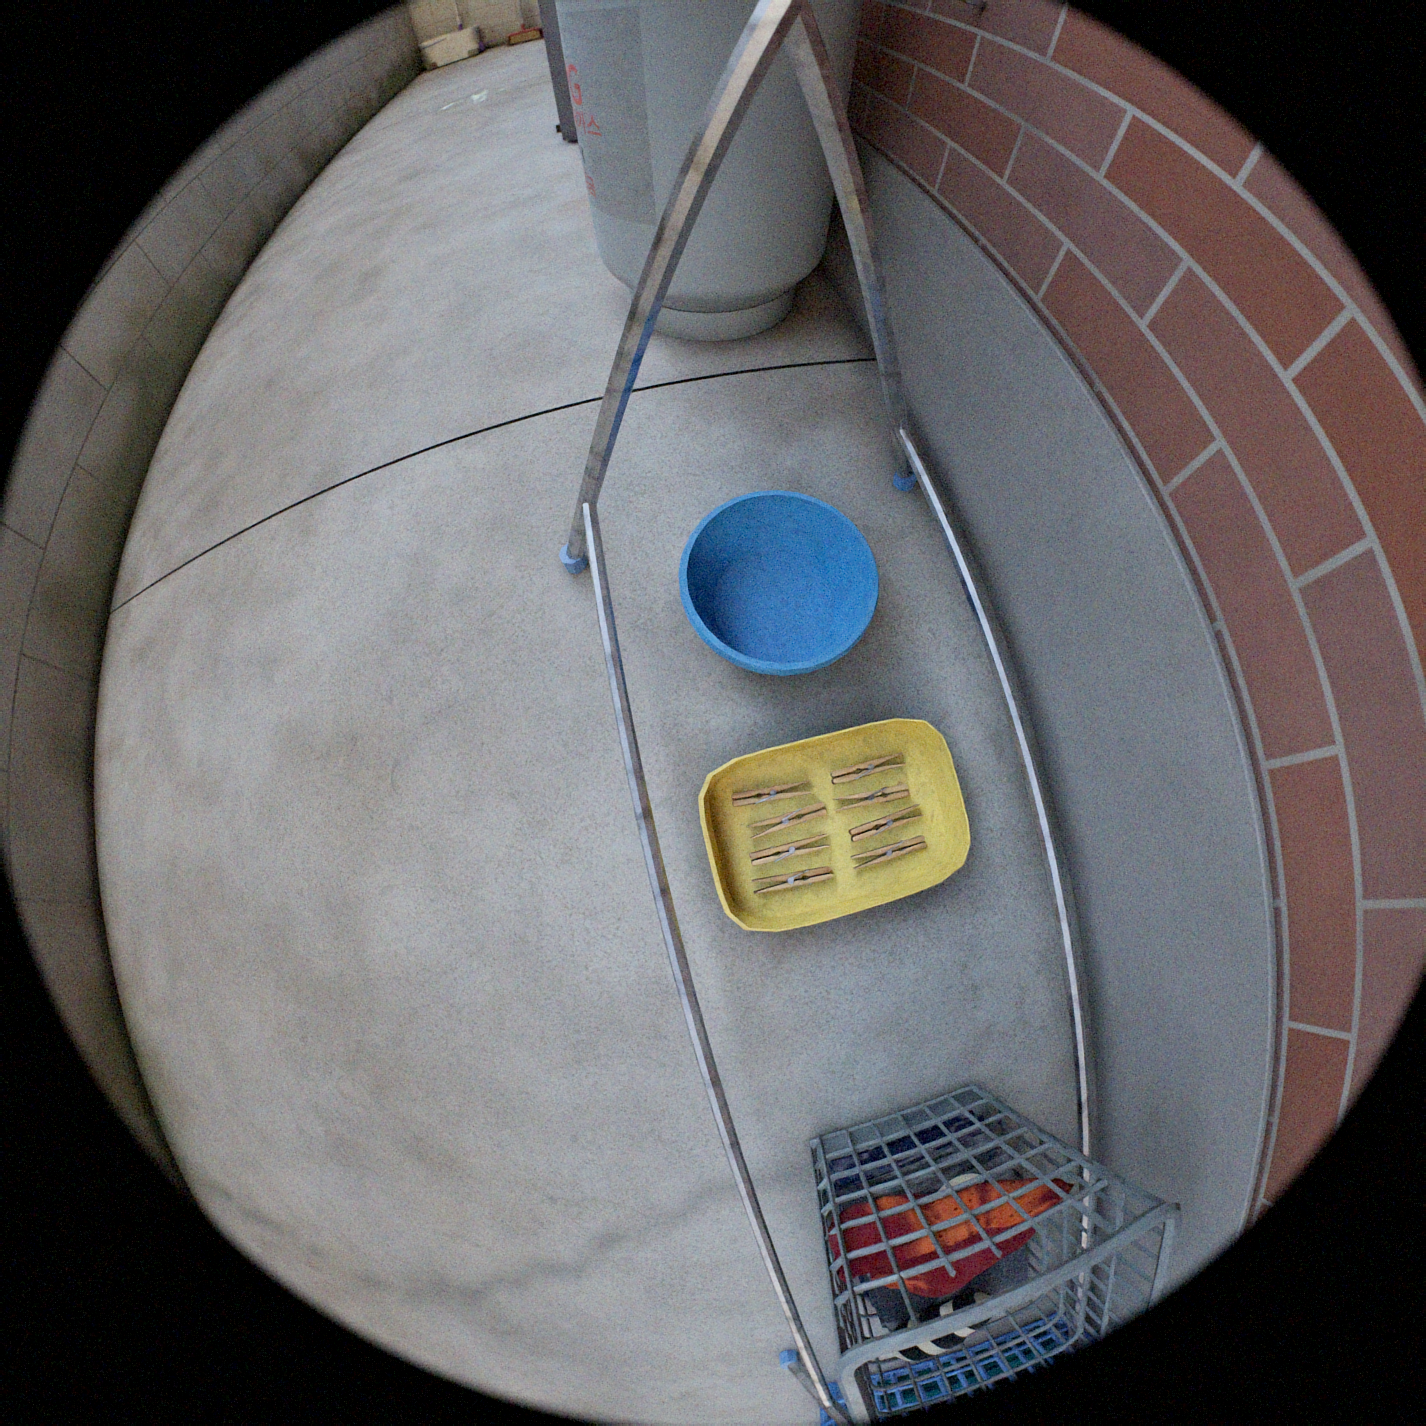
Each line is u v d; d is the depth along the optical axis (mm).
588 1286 333
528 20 1573
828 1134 399
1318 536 168
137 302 461
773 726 511
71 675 436
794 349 641
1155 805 338
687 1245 360
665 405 610
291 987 419
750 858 476
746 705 516
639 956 453
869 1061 426
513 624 534
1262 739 235
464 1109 399
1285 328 139
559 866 473
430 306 685
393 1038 416
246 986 412
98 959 356
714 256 478
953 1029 433
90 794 446
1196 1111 244
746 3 191
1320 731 186
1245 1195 148
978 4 159
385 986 431
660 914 360
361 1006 422
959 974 449
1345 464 135
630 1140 400
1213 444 227
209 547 566
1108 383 299
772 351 639
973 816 490
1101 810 412
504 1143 390
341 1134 370
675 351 637
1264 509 203
